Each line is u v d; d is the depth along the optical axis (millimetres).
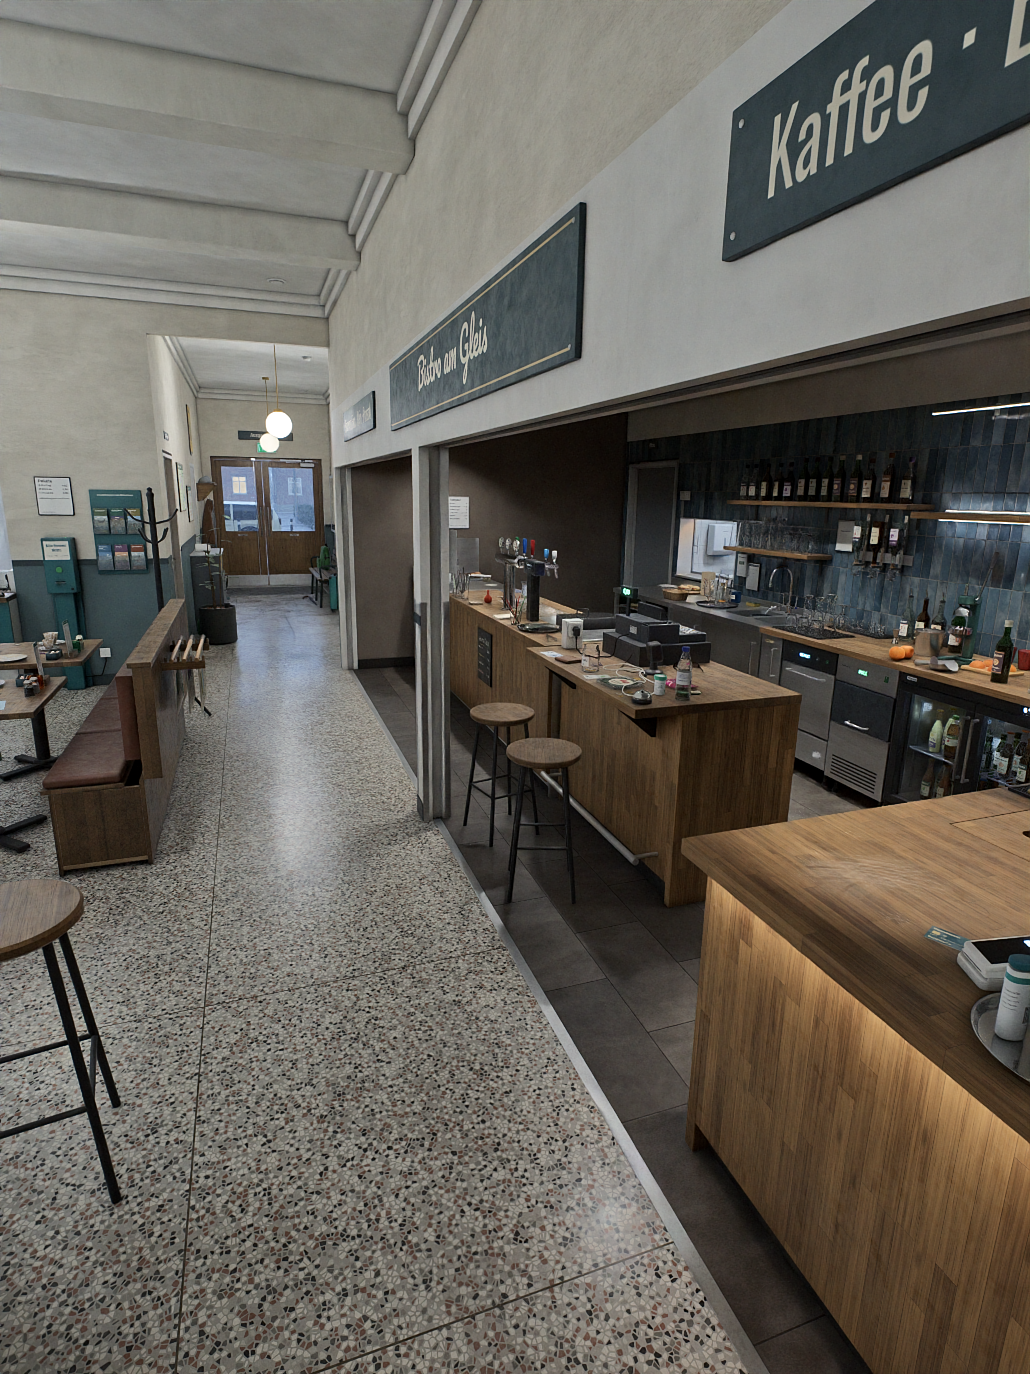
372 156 3255
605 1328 1588
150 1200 1857
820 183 1024
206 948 2878
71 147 3709
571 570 7959
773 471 5687
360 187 4140
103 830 3402
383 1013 2535
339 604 7267
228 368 10443
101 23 2712
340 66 2962
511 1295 1651
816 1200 1550
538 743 3276
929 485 4399
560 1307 1628
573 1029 2474
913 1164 1302
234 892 3280
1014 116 768
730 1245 1769
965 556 4208
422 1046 2387
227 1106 2143
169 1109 2129
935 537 4387
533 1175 1942
